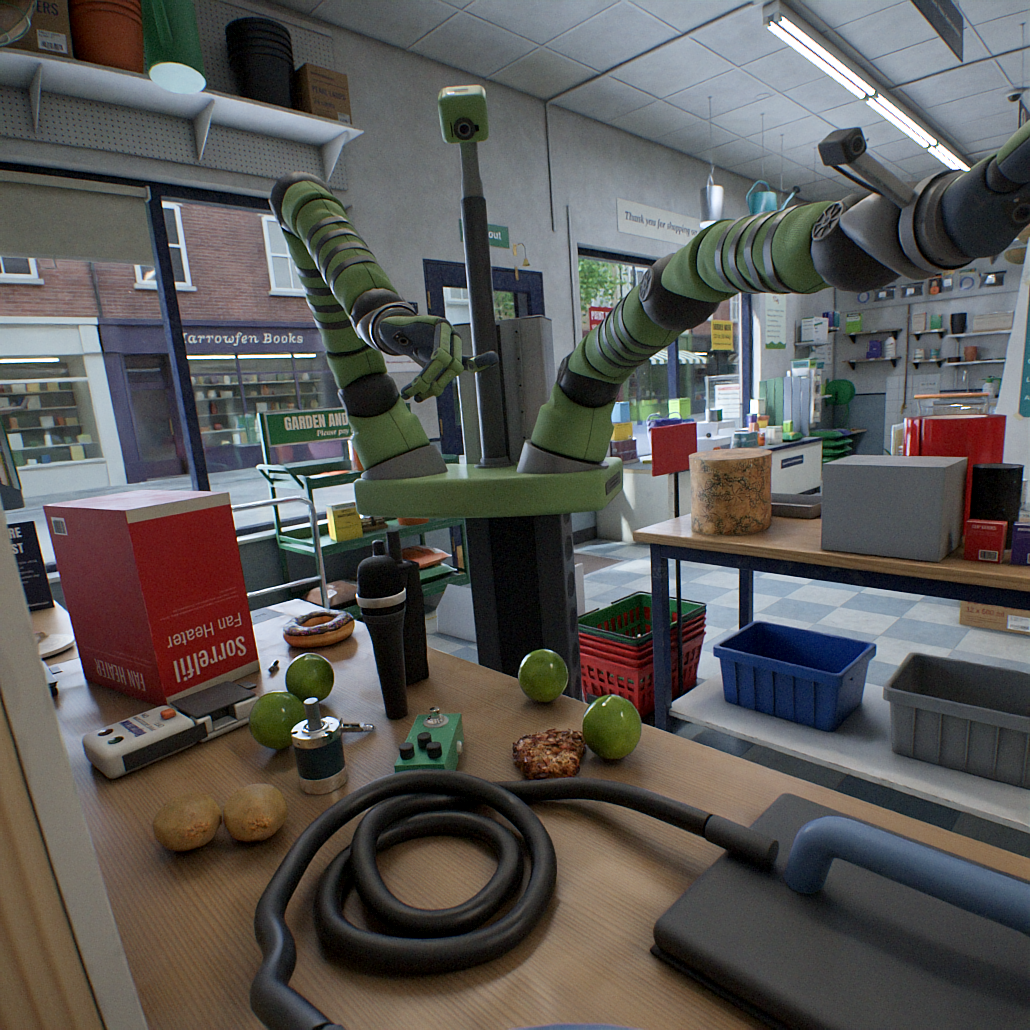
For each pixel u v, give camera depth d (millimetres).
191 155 2974
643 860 473
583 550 5021
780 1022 338
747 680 2014
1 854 212
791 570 1672
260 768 631
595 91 4385
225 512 822
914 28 3755
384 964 381
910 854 354
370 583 671
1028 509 2852
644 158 5311
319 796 579
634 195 5272
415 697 767
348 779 603
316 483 3122
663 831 504
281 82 2963
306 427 3491
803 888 399
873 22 3677
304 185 1017
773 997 335
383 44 3596
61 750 222
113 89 2608
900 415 8034
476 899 422
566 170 4705
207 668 813
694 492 1883
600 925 417
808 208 554
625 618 2622
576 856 482
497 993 372
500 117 4231
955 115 5105
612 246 5151
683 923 385
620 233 5202
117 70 2484
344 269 896
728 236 668
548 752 594
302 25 3240
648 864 469
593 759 611
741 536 1804
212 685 820
